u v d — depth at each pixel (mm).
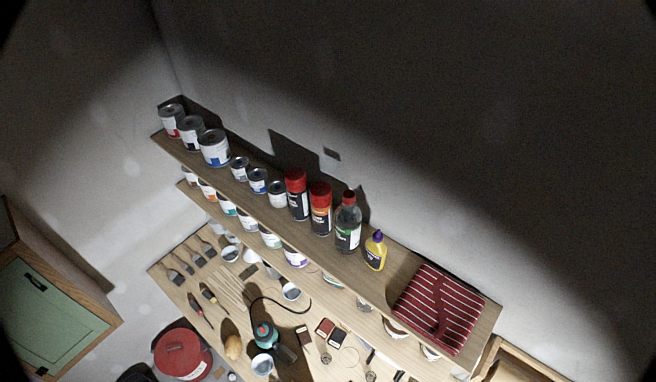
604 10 352
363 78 691
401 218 906
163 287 1633
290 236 1006
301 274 1261
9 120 888
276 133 1072
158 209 1596
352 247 929
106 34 1033
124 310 1699
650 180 428
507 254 724
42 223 1134
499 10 442
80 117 1094
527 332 840
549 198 571
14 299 878
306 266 1285
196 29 1003
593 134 455
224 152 1195
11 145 926
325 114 847
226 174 1199
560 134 491
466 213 733
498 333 934
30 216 1082
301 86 842
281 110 970
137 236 1561
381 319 1137
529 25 428
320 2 640
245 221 1344
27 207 1059
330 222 970
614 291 580
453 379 1331
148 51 1189
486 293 859
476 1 455
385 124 731
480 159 623
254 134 1179
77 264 1341
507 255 726
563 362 811
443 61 551
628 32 346
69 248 1278
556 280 669
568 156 502
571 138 482
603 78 402
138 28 1114
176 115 1280
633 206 469
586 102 436
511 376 848
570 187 530
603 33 370
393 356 1049
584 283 622
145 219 1556
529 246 667
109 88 1134
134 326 1819
